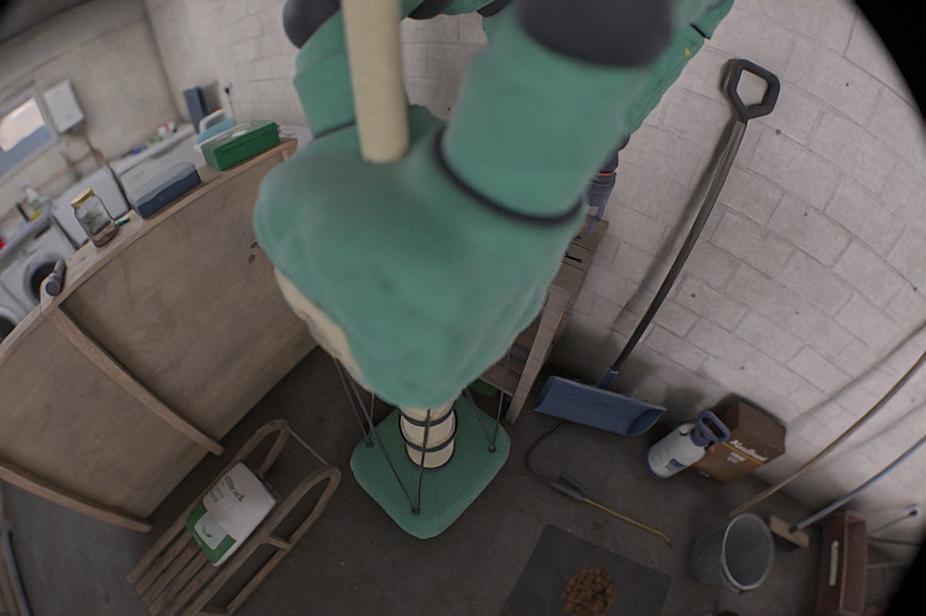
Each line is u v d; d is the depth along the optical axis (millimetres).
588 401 1250
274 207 320
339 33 298
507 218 267
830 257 495
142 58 1648
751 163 542
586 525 1078
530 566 999
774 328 729
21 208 1203
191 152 2123
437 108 1015
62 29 936
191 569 789
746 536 813
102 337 712
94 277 635
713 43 423
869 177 315
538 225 272
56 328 573
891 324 399
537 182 240
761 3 282
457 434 1167
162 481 1079
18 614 486
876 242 367
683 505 1065
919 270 277
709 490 1083
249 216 1005
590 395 1205
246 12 1070
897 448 454
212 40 1328
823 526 789
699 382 1056
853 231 411
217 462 1259
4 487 956
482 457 1109
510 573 993
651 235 867
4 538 713
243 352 1247
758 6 292
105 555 905
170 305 889
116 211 1826
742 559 790
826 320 578
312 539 1081
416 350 306
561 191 249
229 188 892
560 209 274
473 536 1089
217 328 1090
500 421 1380
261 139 876
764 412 900
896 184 259
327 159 337
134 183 1841
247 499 899
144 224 680
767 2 271
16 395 490
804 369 702
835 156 364
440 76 918
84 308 636
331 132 357
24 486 504
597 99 178
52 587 713
